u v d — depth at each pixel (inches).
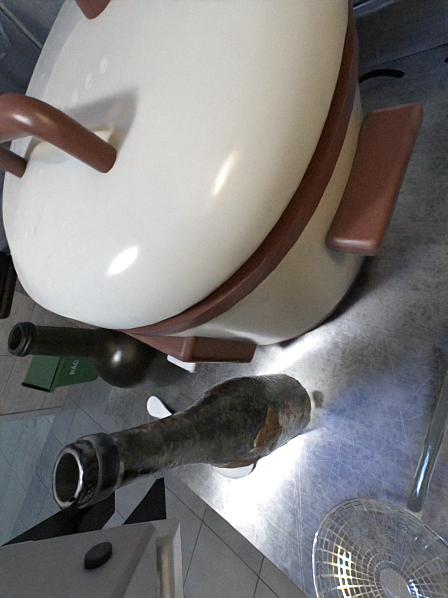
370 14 11.79
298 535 11.42
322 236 6.64
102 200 5.15
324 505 11.11
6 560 2.93
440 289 10.43
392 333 10.98
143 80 5.02
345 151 6.02
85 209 5.42
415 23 11.70
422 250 10.99
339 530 10.41
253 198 4.43
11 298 26.12
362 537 10.31
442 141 11.40
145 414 17.25
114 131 5.23
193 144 4.26
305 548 11.21
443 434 8.34
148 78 4.96
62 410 79.96
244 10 4.18
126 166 4.91
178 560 3.50
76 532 4.55
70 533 4.46
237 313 6.89
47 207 6.33
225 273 5.18
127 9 5.70
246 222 4.63
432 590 9.21
